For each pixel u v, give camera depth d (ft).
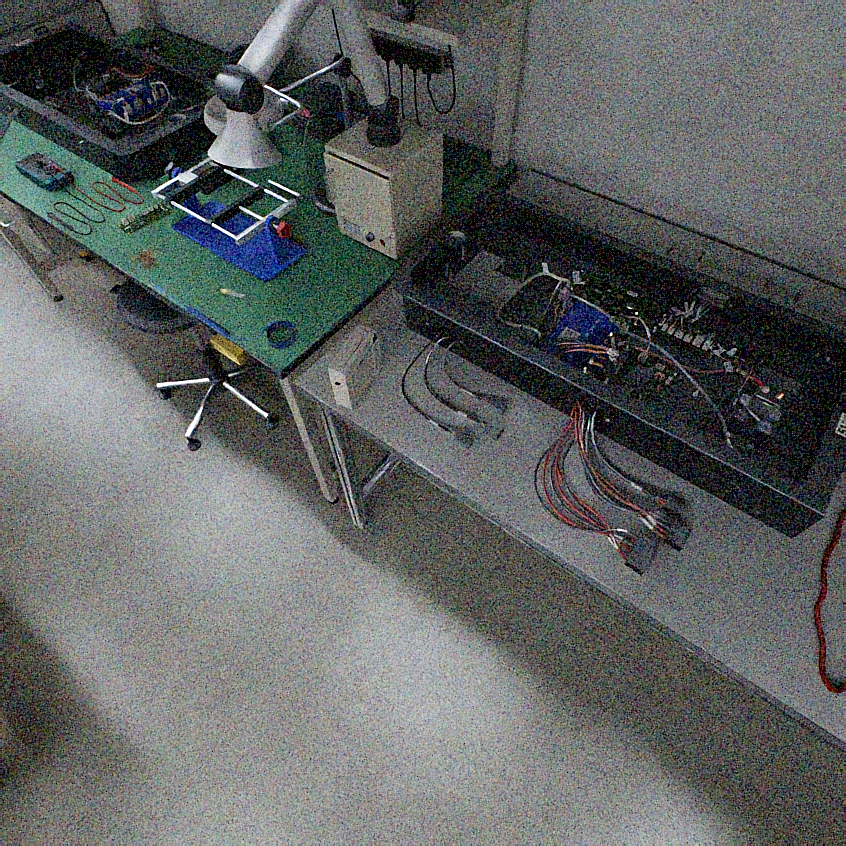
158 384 6.811
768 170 4.133
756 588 2.987
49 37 6.481
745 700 4.962
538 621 5.380
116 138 5.685
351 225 4.559
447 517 6.014
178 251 4.662
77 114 5.976
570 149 4.990
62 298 8.053
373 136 4.014
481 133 5.450
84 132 5.146
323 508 6.100
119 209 5.009
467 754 4.765
